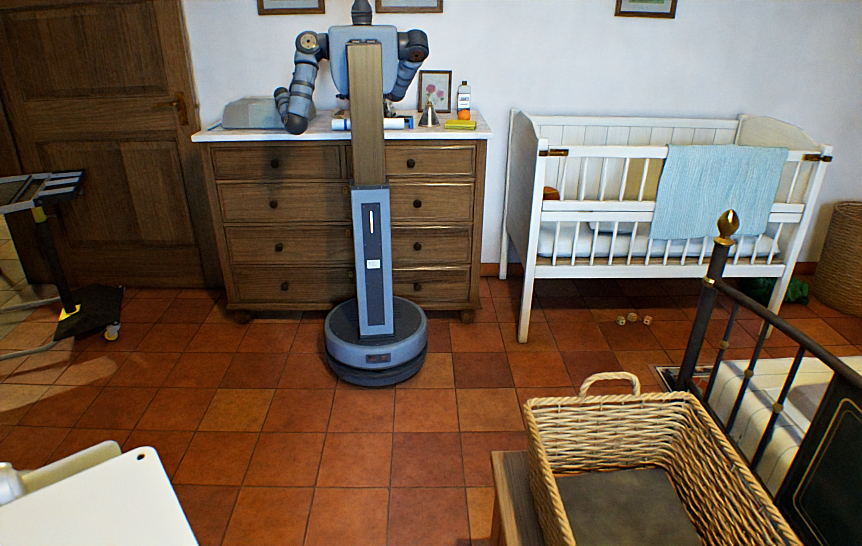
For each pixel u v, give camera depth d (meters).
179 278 2.851
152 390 2.102
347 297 2.468
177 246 2.771
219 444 1.841
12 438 1.830
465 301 2.487
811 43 2.440
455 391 2.115
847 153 2.697
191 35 2.417
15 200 2.084
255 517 1.569
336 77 1.709
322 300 2.475
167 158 2.545
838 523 0.850
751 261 2.251
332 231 2.314
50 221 2.698
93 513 0.589
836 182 2.774
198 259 2.796
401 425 1.938
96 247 2.774
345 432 1.907
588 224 2.422
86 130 2.475
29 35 2.271
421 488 1.677
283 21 2.398
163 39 2.286
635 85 2.543
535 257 2.215
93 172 2.578
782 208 2.127
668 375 2.181
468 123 2.157
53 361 2.264
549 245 2.251
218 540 1.493
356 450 1.825
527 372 2.220
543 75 2.522
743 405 1.216
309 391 2.110
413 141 2.135
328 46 1.713
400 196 2.243
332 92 2.551
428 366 2.260
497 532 1.183
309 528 1.538
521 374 2.208
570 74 2.520
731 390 1.269
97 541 0.556
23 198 2.113
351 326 2.148
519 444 1.849
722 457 0.913
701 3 2.366
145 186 2.612
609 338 2.449
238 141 2.126
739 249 2.219
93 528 0.571
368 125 1.703
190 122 2.460
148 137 2.493
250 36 2.425
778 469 1.076
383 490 1.669
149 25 2.265
